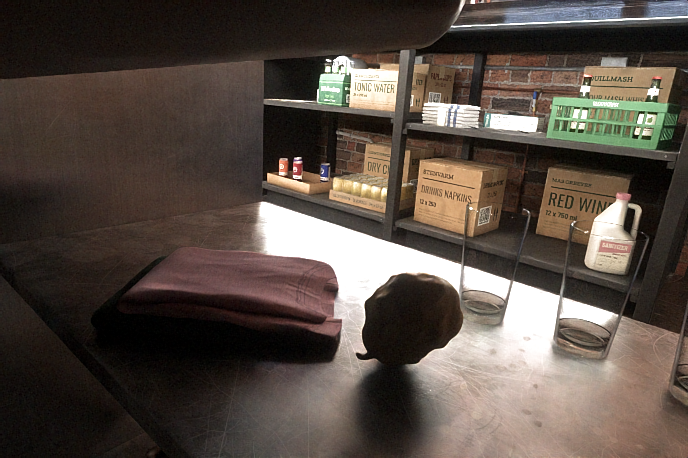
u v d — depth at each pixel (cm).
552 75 231.6
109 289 42.2
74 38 12.7
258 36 17.2
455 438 26.7
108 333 35.0
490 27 172.6
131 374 30.3
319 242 59.4
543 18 157.0
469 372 33.3
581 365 35.2
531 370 34.1
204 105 66.0
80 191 56.2
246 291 39.3
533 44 230.1
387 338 30.8
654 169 210.2
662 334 41.1
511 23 164.6
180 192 66.5
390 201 218.3
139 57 14.5
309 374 31.7
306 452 24.9
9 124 49.2
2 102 48.3
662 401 31.5
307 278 44.0
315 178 295.1
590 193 198.3
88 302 39.5
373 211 235.3
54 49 12.5
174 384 29.6
